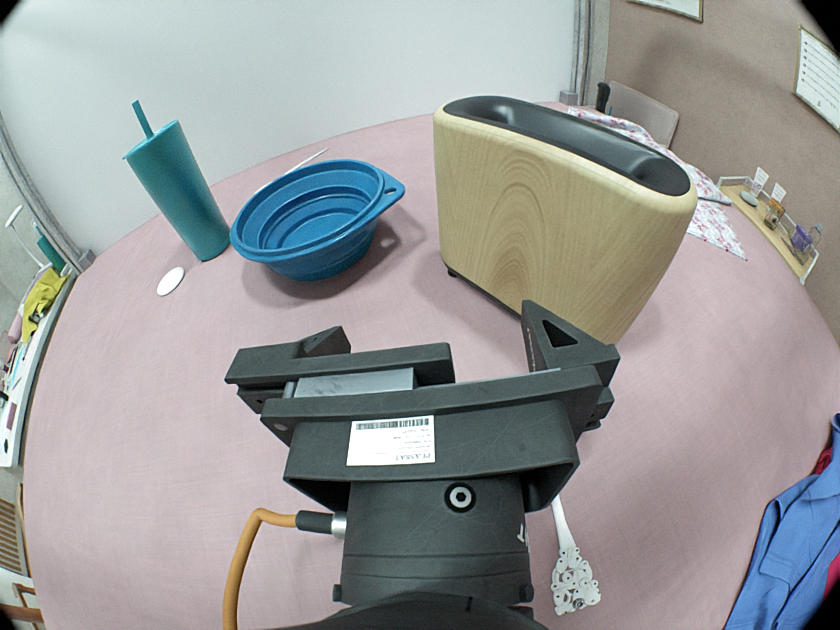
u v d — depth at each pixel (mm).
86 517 167
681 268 276
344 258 306
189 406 253
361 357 99
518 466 66
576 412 82
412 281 310
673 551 125
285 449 222
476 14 436
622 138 148
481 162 177
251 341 291
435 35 467
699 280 262
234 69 403
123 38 220
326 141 586
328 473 74
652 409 198
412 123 585
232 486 205
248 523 92
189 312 332
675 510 144
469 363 249
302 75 467
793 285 223
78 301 428
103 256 519
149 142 227
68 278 679
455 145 184
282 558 169
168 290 361
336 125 580
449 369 95
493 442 72
